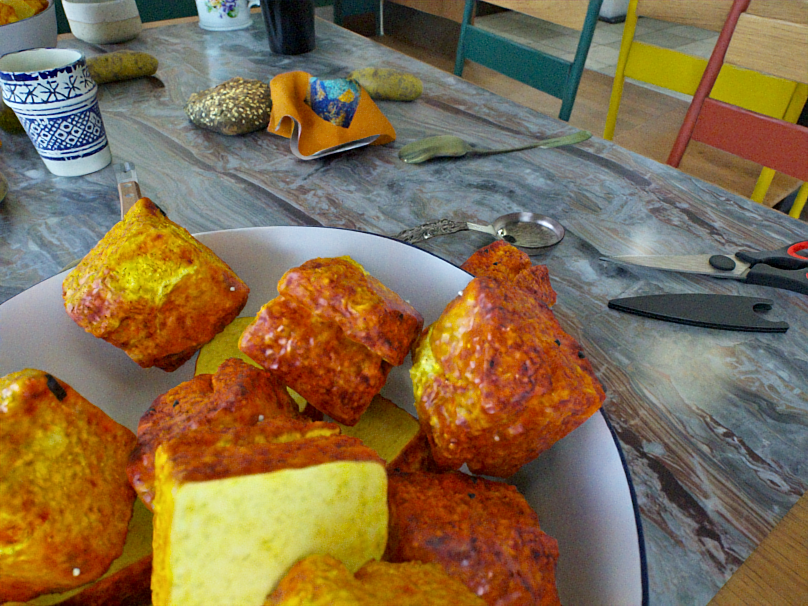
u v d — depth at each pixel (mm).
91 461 179
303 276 211
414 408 297
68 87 485
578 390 193
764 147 821
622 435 306
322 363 215
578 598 187
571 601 190
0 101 569
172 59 818
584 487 207
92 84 510
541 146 575
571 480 216
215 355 265
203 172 542
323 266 220
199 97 616
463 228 429
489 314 198
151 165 552
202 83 739
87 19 836
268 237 297
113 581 191
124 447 193
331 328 218
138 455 181
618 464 189
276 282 308
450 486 200
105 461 184
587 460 208
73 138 509
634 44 1107
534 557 174
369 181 531
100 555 172
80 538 167
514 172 549
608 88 2920
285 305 217
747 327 368
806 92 917
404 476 198
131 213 255
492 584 164
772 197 1103
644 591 154
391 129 600
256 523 139
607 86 2944
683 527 265
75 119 501
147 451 182
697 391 331
